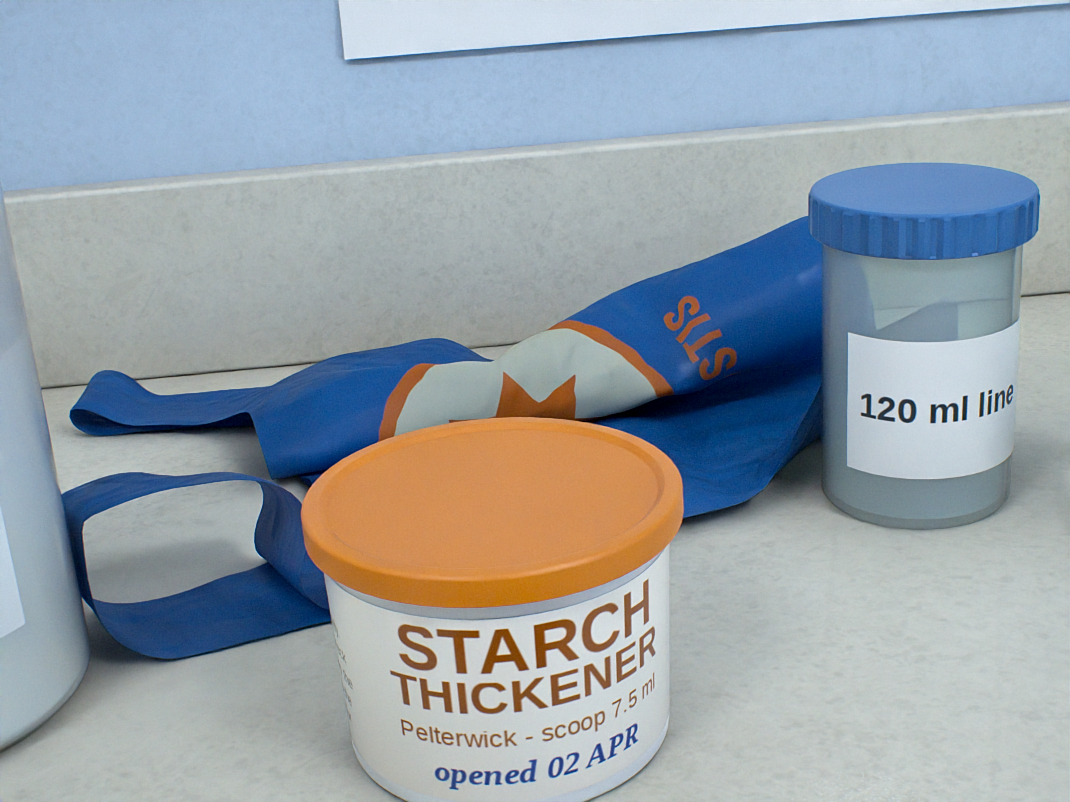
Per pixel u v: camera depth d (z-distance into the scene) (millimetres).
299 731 463
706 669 481
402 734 414
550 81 761
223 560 575
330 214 752
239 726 467
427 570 386
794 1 756
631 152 756
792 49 768
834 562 542
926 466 550
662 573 422
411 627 396
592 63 760
